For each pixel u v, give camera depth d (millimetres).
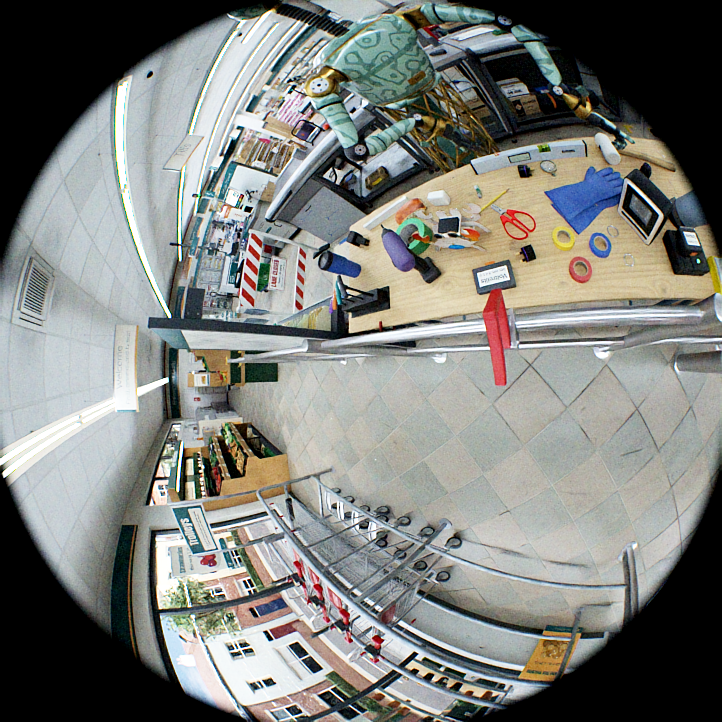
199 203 7024
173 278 6623
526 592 604
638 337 248
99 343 1491
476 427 1187
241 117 3869
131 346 1623
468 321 369
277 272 2164
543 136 533
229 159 7462
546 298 374
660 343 212
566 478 711
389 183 1510
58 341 548
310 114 3768
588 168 170
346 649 2409
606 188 154
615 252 206
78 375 947
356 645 2043
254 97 4000
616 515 367
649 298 151
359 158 408
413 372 1559
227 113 3199
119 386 1482
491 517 1015
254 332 779
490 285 464
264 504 1476
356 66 150
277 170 4135
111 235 1181
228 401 8834
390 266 744
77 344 919
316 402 2573
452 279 568
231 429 4255
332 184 1514
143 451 3099
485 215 465
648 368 386
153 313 4618
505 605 665
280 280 2194
